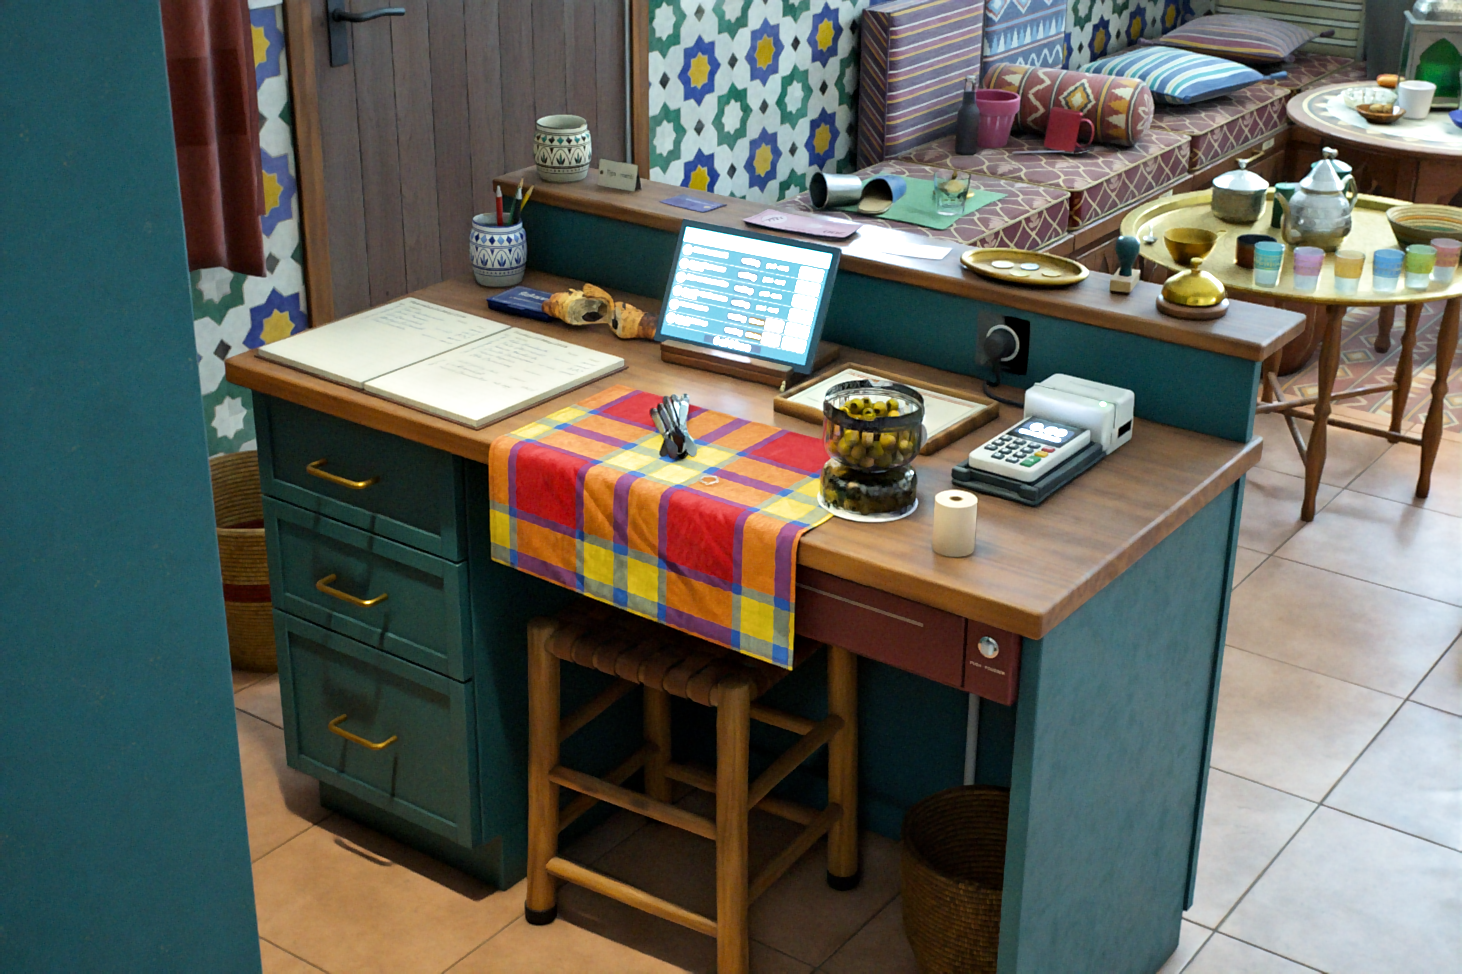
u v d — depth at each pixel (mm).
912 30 5013
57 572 881
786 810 2902
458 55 3879
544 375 2628
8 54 797
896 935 2796
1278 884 2918
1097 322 2525
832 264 2621
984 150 5078
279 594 2863
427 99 3839
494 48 3957
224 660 977
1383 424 4566
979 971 2535
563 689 2875
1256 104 5624
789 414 2537
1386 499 4186
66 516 877
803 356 2628
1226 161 5495
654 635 2629
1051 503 2300
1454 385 4783
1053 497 2315
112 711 927
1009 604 2071
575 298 2804
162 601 935
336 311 3780
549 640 2627
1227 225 4317
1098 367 2555
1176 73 5457
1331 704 3397
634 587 2378
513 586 2718
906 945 2776
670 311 2731
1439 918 2846
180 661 954
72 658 900
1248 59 5937
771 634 2272
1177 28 6111
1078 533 2226
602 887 2726
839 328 2778
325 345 2726
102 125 842
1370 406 4657
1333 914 2852
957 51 5224
